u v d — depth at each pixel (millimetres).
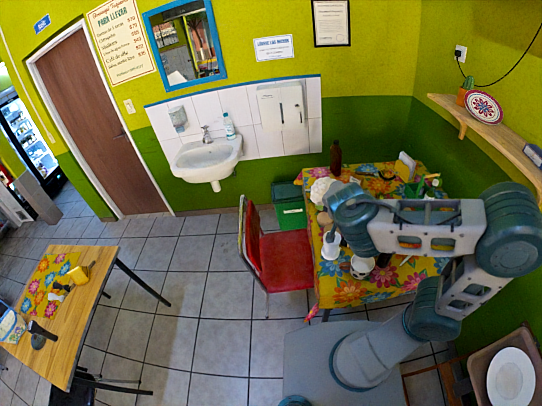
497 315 668
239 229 932
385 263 771
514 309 572
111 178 1987
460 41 745
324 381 420
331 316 1348
